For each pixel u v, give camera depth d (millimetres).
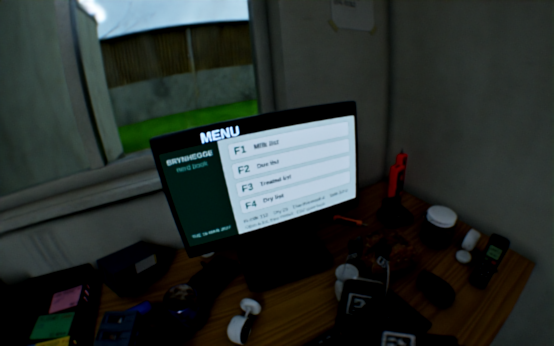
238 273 607
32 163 1408
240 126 474
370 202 878
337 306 483
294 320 461
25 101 1353
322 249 646
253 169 513
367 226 746
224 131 465
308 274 587
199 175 474
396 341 159
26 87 1364
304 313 476
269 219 567
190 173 466
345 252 648
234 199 519
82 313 438
